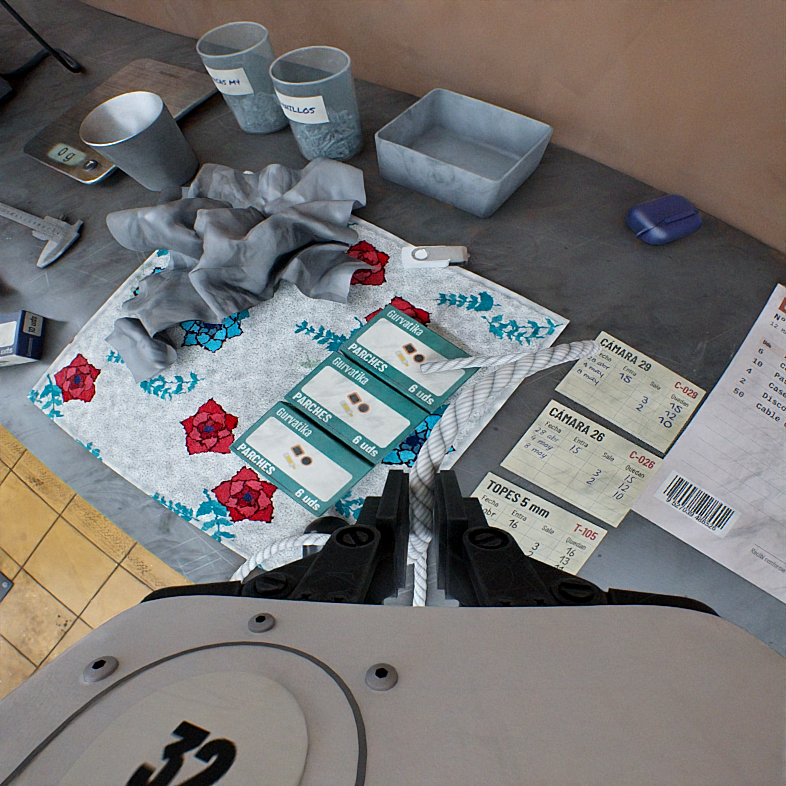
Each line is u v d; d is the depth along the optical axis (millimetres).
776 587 218
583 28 200
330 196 275
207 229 201
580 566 230
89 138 248
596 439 247
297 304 274
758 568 222
